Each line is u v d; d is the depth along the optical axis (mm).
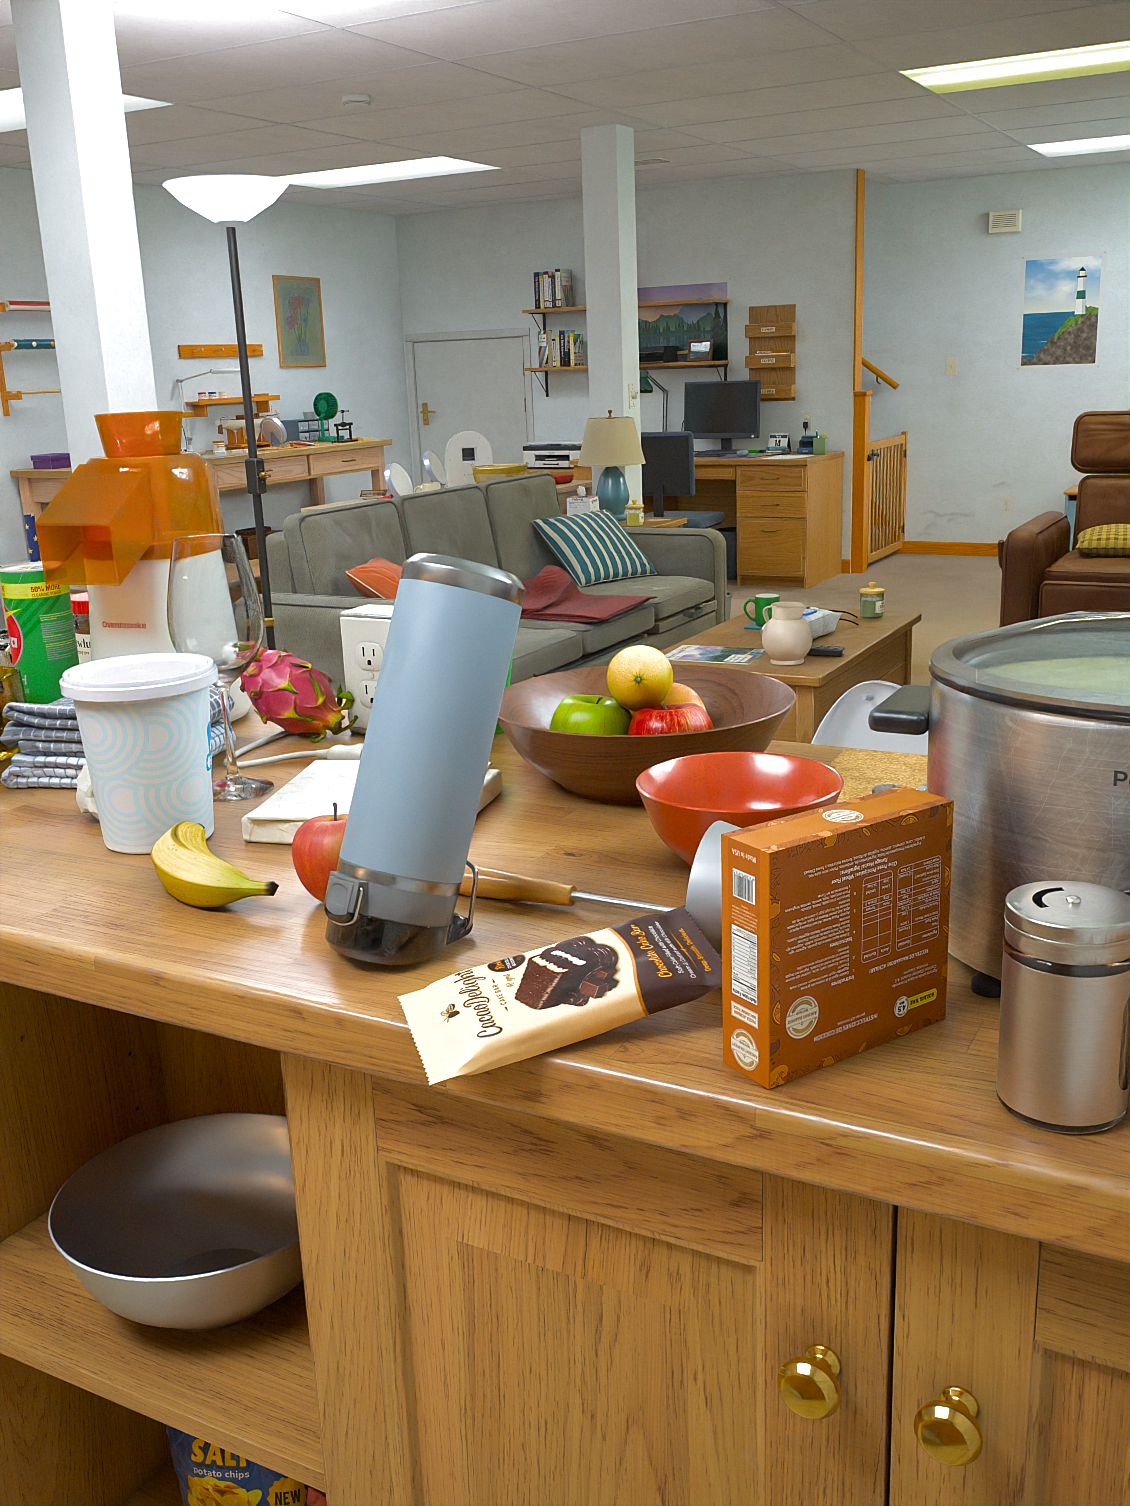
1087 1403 691
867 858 714
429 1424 927
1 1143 1319
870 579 8318
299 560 4556
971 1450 687
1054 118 6489
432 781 854
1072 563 5586
